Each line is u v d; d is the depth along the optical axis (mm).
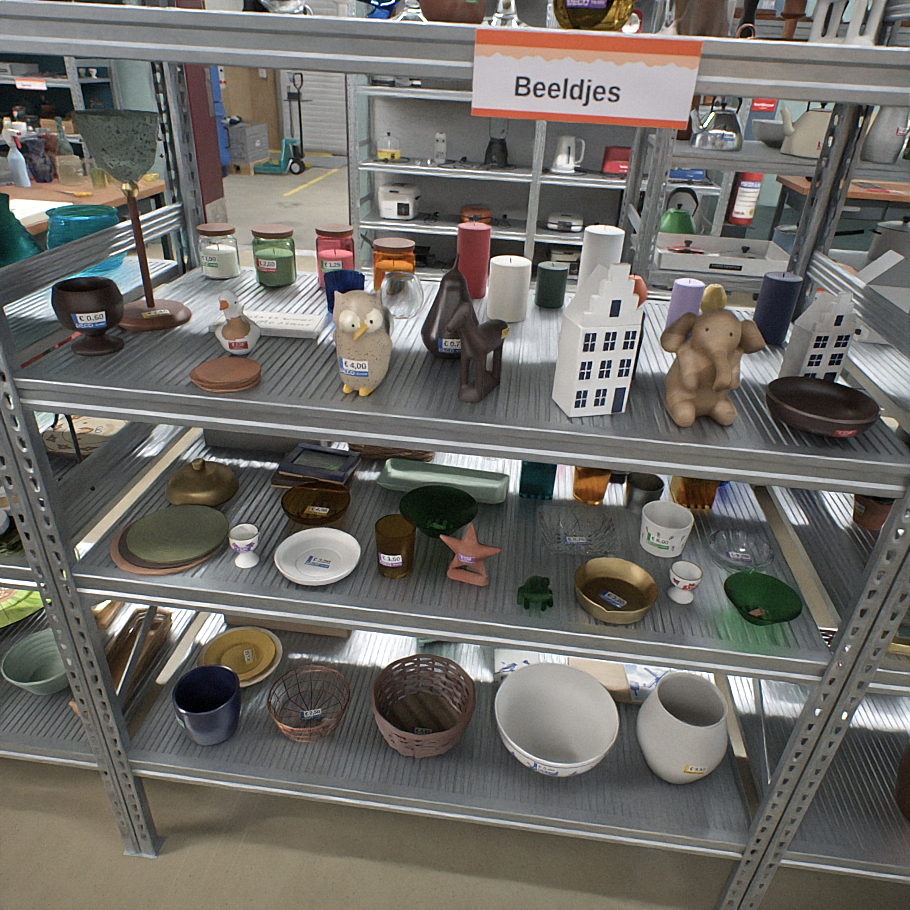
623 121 667
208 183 5778
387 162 4673
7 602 1620
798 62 633
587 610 1039
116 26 683
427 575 1104
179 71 1244
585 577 1102
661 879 1451
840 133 1144
